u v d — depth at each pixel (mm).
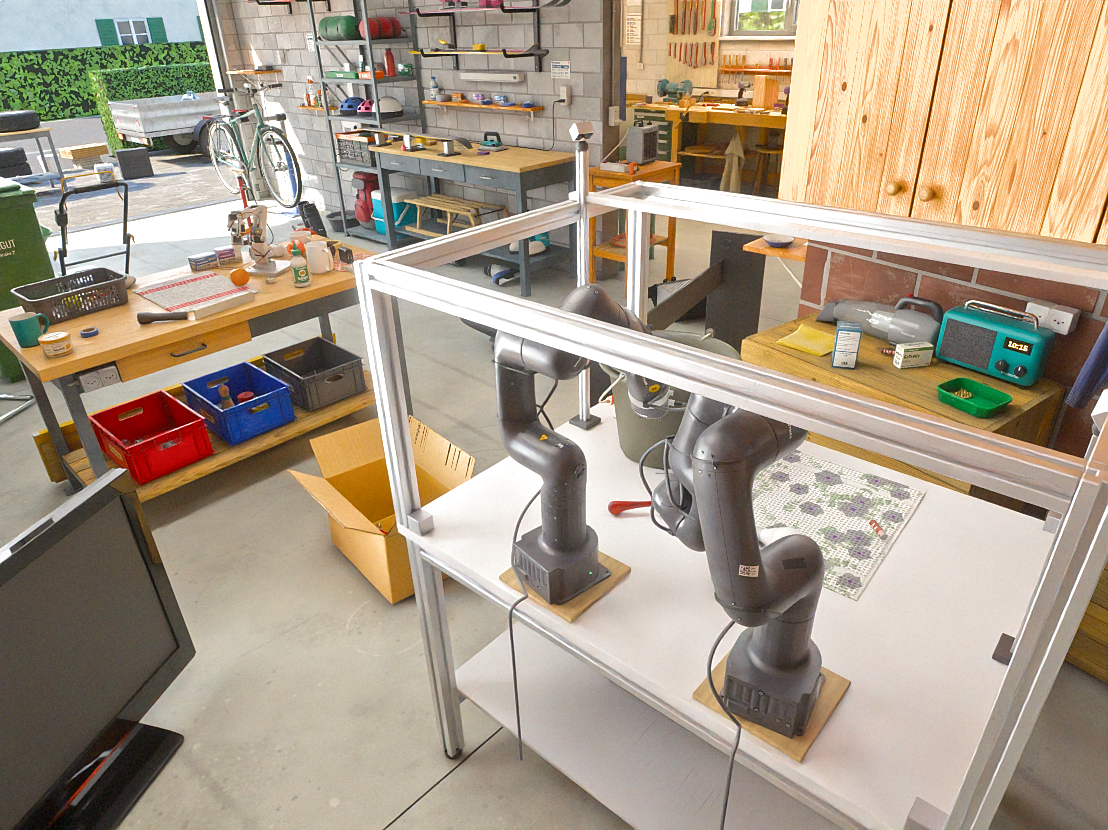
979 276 1975
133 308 2666
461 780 1812
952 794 957
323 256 2929
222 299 2708
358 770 1844
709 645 1201
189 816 1744
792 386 789
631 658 1182
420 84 5743
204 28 7288
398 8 5615
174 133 10116
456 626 2279
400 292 1195
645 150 4814
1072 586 667
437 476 2522
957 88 1576
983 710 1071
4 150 9156
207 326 2534
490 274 5319
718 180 7274
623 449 1723
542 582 1272
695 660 1174
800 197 1990
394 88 6003
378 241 6339
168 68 11148
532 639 1909
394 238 5844
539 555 1284
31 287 2640
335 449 2574
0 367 3910
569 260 5356
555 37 4698
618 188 1726
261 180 8072
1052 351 1879
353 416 3520
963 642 1188
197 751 1904
